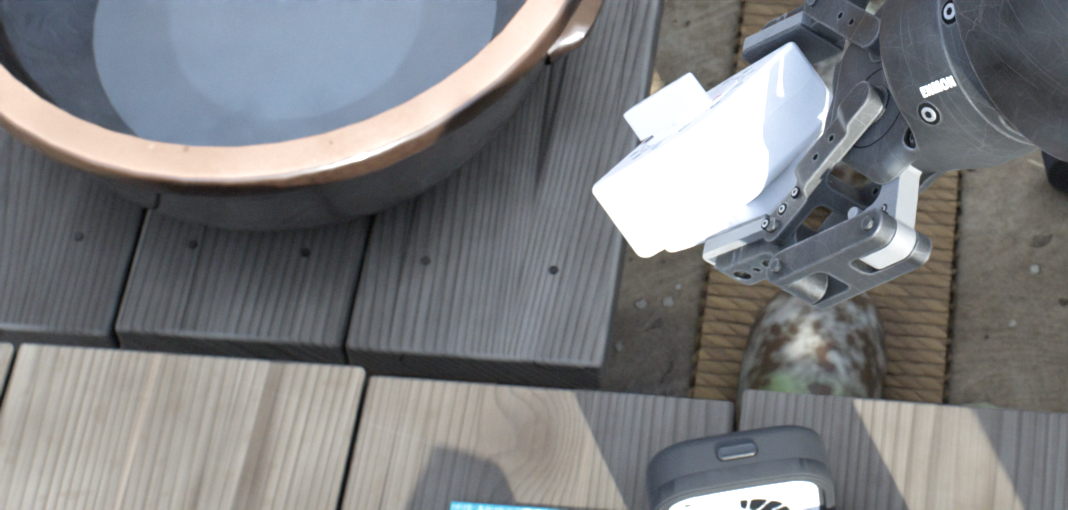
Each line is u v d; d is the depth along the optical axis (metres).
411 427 1.367
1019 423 1.368
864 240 0.931
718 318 2.080
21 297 1.723
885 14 0.938
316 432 1.365
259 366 1.387
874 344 1.988
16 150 1.787
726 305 2.086
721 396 2.041
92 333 1.709
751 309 2.084
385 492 1.346
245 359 1.390
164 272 1.733
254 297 1.722
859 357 1.964
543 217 1.756
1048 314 2.093
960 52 0.907
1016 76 0.879
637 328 2.086
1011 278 2.111
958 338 2.080
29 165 1.781
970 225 2.140
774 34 1.041
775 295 2.023
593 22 1.726
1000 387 2.056
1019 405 2.047
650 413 1.371
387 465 1.354
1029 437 1.363
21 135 1.584
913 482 1.349
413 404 1.374
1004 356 2.071
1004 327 2.086
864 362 1.966
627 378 2.061
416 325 1.710
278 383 1.382
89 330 1.709
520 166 1.779
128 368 1.387
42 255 1.741
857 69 0.986
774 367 1.948
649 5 1.855
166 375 1.385
